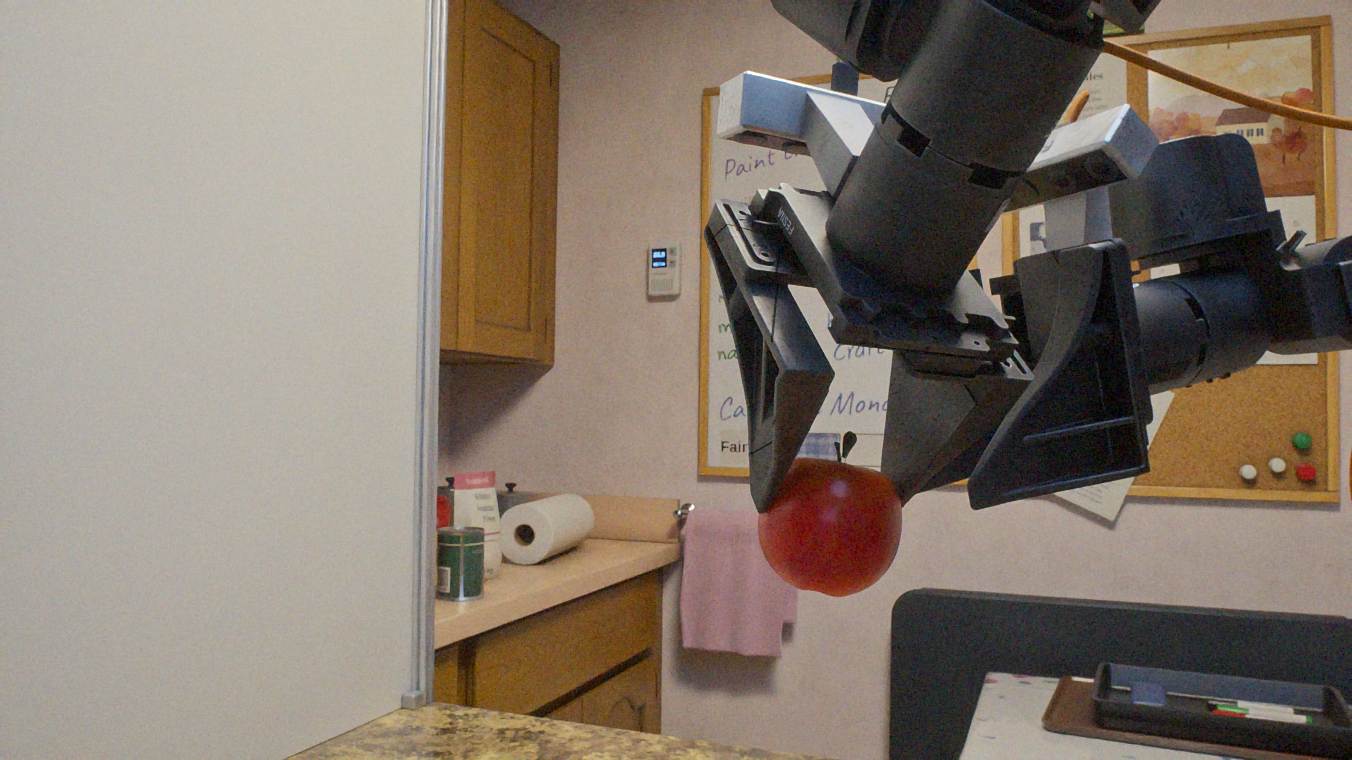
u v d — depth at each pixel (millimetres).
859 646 2066
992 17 308
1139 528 1871
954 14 318
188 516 870
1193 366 465
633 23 2313
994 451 406
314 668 1020
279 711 972
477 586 1519
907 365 366
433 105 1190
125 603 808
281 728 975
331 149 1044
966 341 366
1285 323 480
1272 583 1782
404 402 1164
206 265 889
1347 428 1746
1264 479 1780
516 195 2170
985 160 332
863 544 383
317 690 1024
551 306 2345
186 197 867
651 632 2119
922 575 2022
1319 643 1683
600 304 2321
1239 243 491
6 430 714
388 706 1134
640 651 2064
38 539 737
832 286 357
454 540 1505
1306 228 1763
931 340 357
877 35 359
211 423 895
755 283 381
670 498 2229
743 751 1026
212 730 893
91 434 780
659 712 2216
